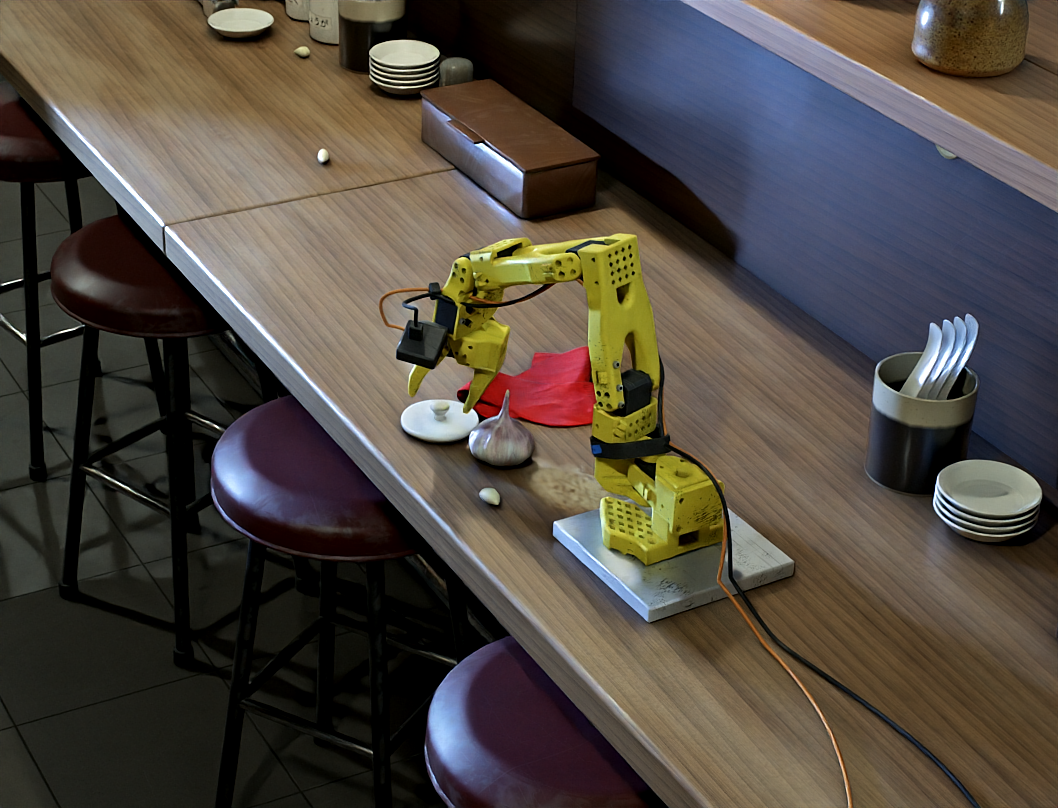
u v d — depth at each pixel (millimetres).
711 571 1834
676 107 2423
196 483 3594
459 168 2588
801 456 2028
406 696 3103
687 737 1665
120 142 2655
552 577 1851
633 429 1865
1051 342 1944
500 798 2042
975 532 1881
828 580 1851
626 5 2473
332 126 2705
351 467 2525
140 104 2761
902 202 2094
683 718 1685
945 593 1836
